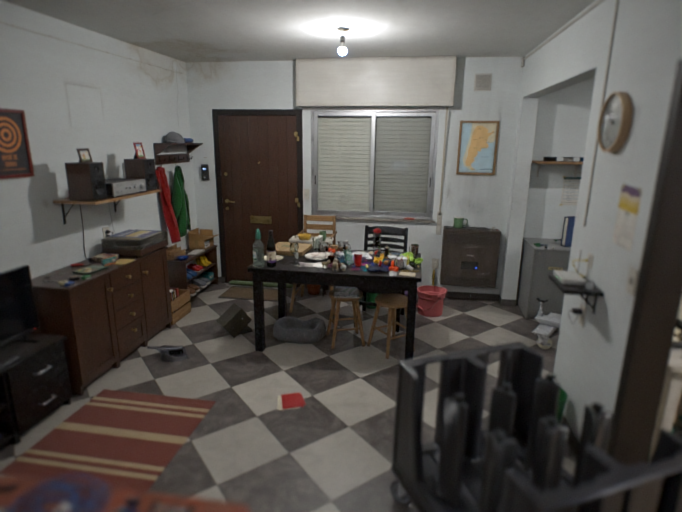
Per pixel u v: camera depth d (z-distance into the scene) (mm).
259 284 3680
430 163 4925
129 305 3604
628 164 2169
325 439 2716
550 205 4781
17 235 3016
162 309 4103
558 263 4380
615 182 2299
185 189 5198
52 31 3215
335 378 3412
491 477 1570
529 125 4490
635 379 2063
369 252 4168
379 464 2512
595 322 2456
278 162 5158
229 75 5011
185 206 4867
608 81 2448
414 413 1958
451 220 4991
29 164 3065
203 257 5392
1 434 2608
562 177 4693
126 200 4141
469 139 4748
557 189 4731
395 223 5104
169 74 4744
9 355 2663
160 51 4430
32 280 3095
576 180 4678
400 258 3649
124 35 3752
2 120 2855
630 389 2078
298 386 3296
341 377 3427
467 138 4749
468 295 5159
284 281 3643
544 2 2740
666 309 1966
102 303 3294
